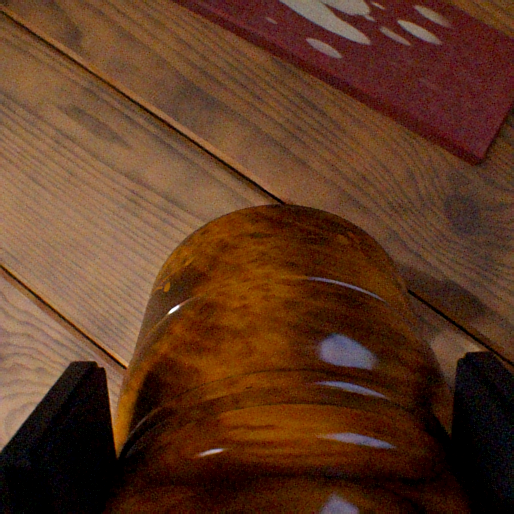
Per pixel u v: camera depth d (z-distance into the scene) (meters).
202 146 0.345
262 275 0.147
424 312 0.316
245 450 0.105
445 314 0.318
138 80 0.351
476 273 0.319
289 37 0.331
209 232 0.176
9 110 0.352
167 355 0.135
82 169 0.342
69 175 0.342
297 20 0.333
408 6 0.331
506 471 0.097
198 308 0.141
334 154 0.336
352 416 0.110
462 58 0.323
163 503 0.114
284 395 0.116
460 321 0.316
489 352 0.123
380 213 0.328
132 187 0.338
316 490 0.108
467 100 0.318
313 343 0.127
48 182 0.342
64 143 0.346
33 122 0.350
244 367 0.125
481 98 0.318
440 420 0.137
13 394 0.320
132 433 0.129
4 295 0.331
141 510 0.115
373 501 0.109
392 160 0.333
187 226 0.332
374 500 0.109
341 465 0.107
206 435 0.109
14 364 0.323
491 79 0.320
